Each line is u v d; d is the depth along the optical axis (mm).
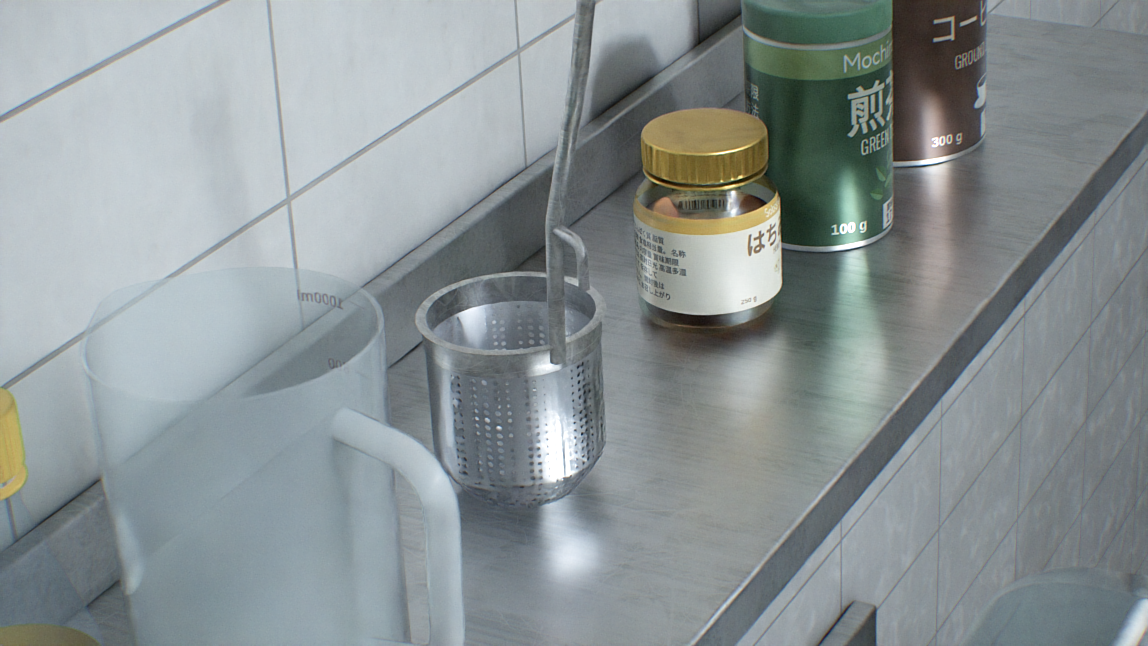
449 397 975
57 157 903
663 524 981
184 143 973
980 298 1155
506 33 1190
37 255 902
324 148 1065
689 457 1030
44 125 893
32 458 918
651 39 1333
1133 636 1272
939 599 1966
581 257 918
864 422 1049
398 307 1117
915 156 1302
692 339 1131
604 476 1019
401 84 1113
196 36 968
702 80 1369
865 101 1182
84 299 932
